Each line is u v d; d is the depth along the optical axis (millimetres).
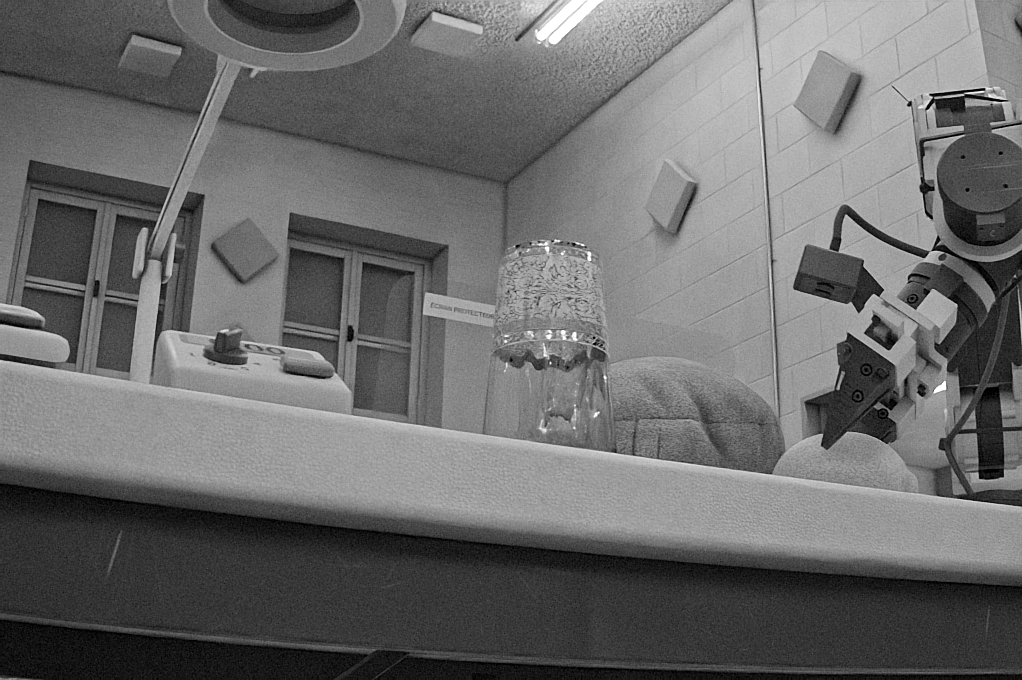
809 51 5487
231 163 7270
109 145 6935
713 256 5918
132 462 482
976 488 1136
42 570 485
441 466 545
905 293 847
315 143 7572
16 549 482
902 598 695
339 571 545
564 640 588
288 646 1178
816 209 5280
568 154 7434
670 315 6166
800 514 632
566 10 5969
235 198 7223
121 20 6284
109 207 7107
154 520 513
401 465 537
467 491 548
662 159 6473
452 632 562
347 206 7557
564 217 7345
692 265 6065
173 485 489
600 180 7030
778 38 5715
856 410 786
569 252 745
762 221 5614
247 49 916
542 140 7572
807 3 5551
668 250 6280
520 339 726
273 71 6811
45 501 493
